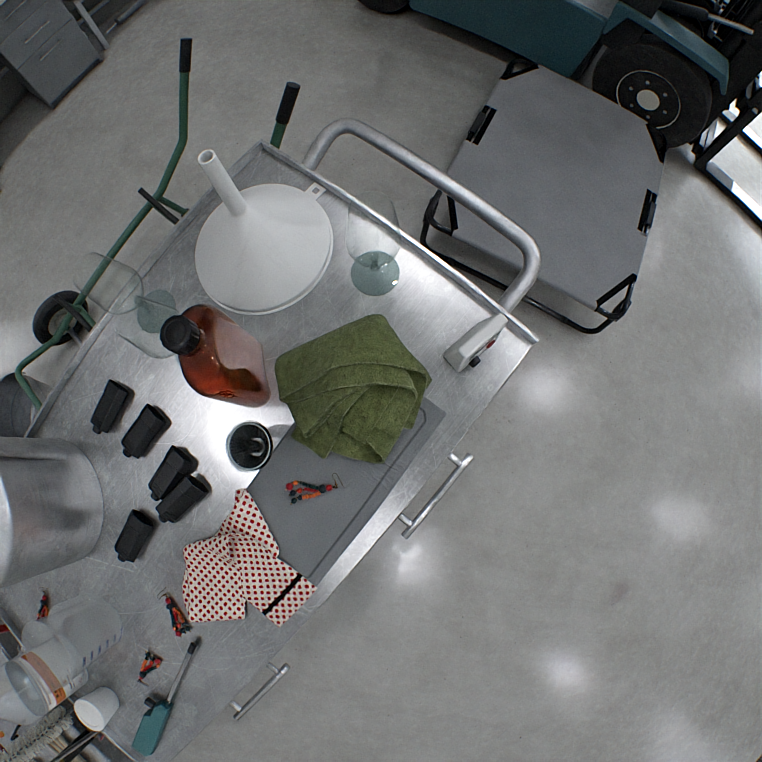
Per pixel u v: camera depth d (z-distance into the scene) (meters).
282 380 0.496
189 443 0.516
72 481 0.454
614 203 1.224
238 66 1.580
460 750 1.267
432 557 1.352
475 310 0.529
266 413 0.519
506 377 0.519
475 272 1.418
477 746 1.268
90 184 1.528
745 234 1.465
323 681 1.308
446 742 1.273
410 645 1.320
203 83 1.573
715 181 1.470
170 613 0.486
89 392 0.525
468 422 0.514
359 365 0.462
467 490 1.373
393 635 1.325
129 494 0.510
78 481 0.466
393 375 0.460
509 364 0.521
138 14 1.676
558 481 1.371
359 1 1.577
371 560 1.354
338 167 1.502
